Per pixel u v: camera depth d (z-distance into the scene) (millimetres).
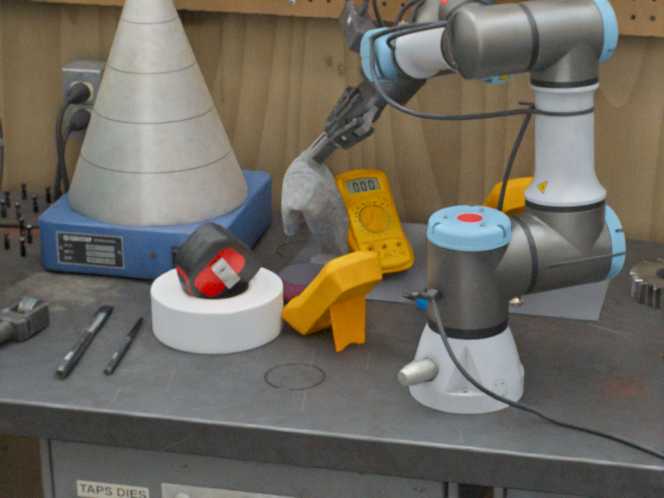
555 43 1824
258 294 2061
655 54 2295
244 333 2030
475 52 1793
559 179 1884
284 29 2389
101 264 2229
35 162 2545
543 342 2064
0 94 2515
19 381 1960
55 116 2510
